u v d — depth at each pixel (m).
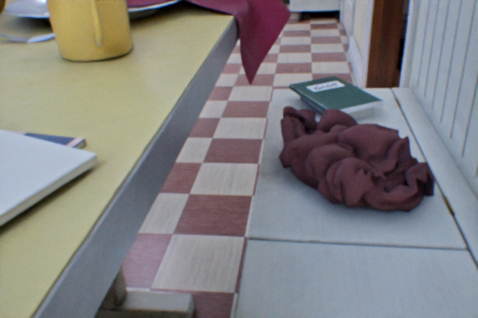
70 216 0.223
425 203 0.758
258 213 0.751
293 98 1.212
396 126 1.027
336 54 3.124
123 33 0.471
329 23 3.978
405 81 1.460
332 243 0.684
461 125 0.844
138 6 0.713
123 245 0.250
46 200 0.237
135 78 0.413
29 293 0.178
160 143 0.311
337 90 1.135
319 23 3.998
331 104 1.055
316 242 0.687
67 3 0.434
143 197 0.279
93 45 0.454
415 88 1.188
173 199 1.603
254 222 0.730
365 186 0.701
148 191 0.288
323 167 0.742
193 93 0.403
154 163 0.299
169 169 0.333
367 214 0.737
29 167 0.246
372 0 2.223
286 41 3.505
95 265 0.216
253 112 2.280
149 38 0.548
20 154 0.260
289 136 0.875
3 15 0.726
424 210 0.741
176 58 0.466
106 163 0.270
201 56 0.469
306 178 0.805
